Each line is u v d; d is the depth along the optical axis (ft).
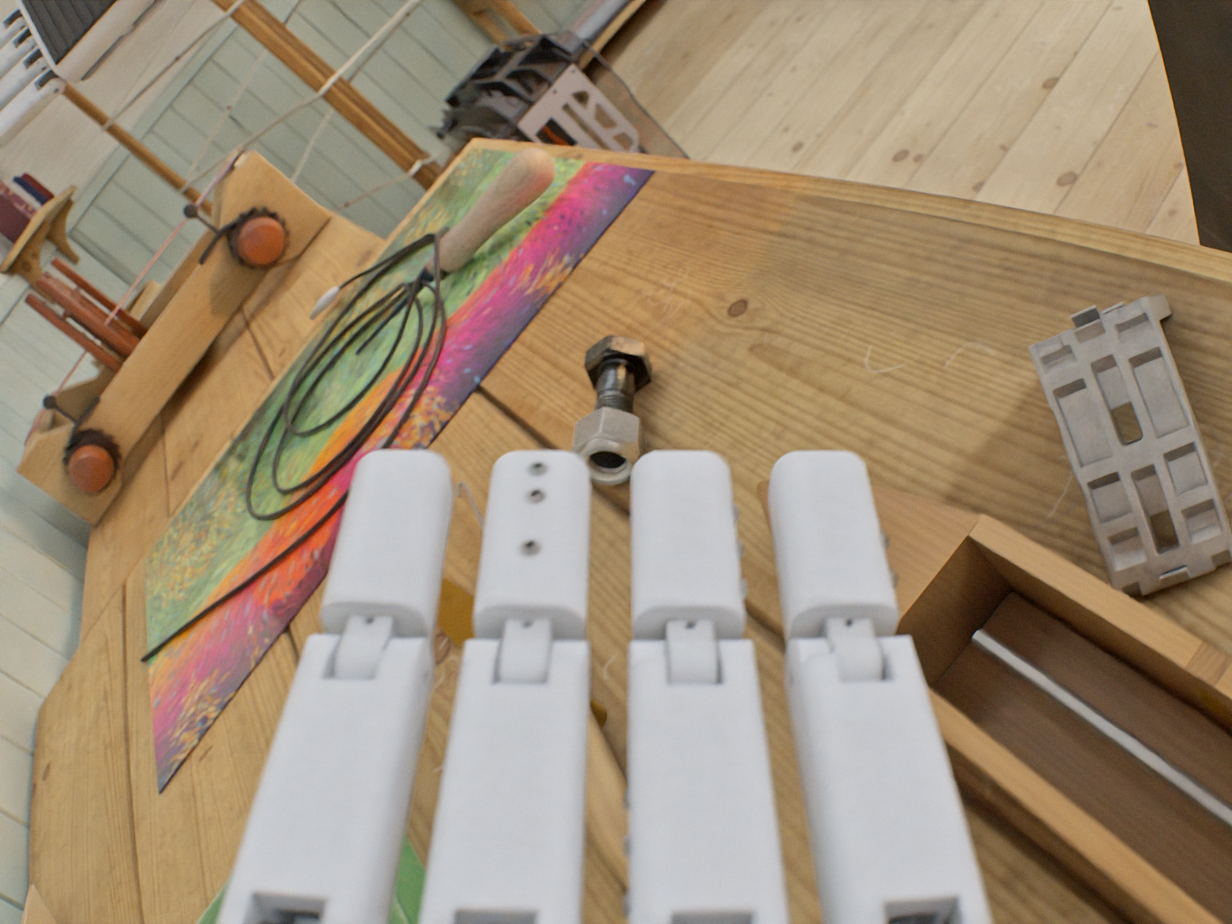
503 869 0.300
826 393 0.982
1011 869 0.573
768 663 0.830
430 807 1.023
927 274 0.978
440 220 2.219
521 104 7.092
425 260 2.117
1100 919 0.507
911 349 0.932
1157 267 0.765
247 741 1.406
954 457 0.819
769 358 1.081
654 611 0.407
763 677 0.825
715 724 0.353
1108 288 0.796
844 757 0.338
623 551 1.060
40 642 2.783
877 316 0.995
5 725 2.264
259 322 3.272
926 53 6.067
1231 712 0.472
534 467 0.460
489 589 0.414
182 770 1.511
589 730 0.878
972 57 5.672
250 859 0.299
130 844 1.497
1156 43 4.531
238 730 1.448
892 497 0.725
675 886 0.294
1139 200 4.073
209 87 9.378
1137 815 0.519
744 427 1.042
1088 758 0.567
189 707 1.625
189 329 3.342
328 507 1.688
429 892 0.295
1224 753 0.498
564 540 0.432
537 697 0.366
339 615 0.413
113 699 1.961
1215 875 0.455
